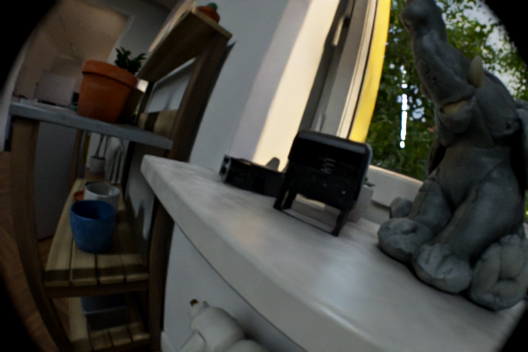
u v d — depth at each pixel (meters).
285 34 0.318
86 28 2.722
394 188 0.329
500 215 0.067
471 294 0.068
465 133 0.104
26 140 0.142
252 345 0.151
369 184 0.263
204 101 0.425
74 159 0.682
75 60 4.871
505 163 0.074
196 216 0.117
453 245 0.089
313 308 0.060
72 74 5.075
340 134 0.424
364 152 0.147
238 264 0.087
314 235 0.144
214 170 0.350
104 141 2.185
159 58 0.540
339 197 0.159
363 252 0.135
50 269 0.230
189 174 0.221
